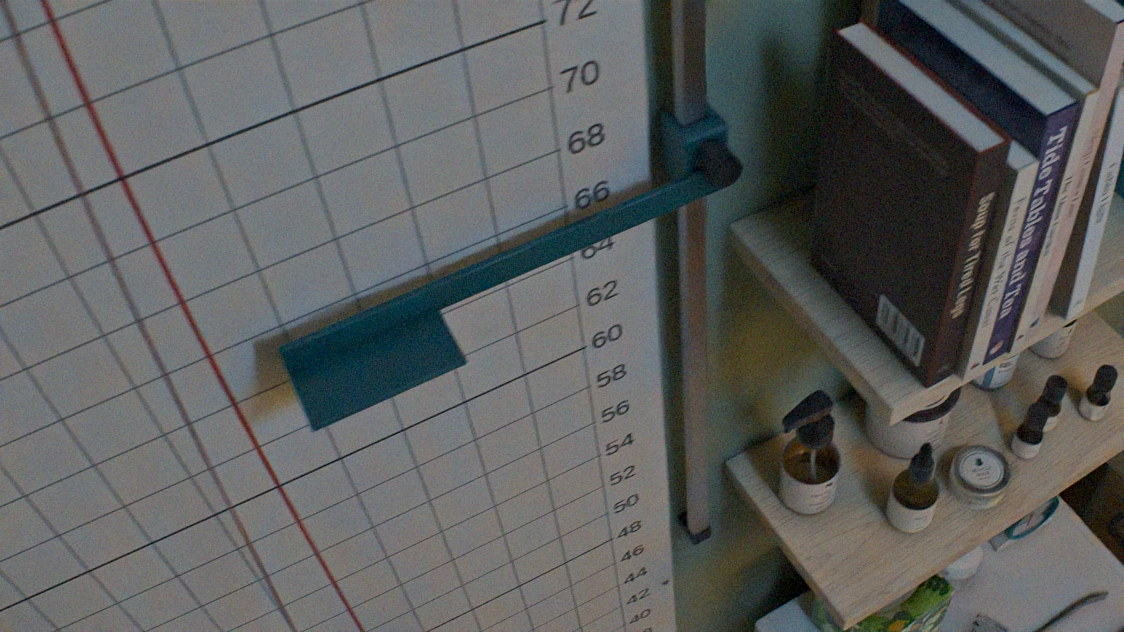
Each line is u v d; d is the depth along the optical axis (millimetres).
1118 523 1479
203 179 579
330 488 798
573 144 719
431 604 976
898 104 660
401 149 644
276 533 796
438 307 680
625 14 674
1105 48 607
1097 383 1118
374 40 587
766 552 1330
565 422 910
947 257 677
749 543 1286
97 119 520
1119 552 1501
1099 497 1499
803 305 817
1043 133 622
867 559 1041
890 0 701
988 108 657
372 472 814
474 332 780
